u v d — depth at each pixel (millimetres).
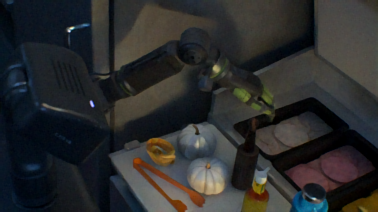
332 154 1554
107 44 1350
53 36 1597
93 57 1352
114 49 1369
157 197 1345
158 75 1202
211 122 1606
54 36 1588
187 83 1581
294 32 1709
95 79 1264
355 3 1380
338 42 1536
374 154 1528
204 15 1465
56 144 643
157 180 1392
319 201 1073
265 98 1208
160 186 1376
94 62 1361
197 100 1646
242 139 1522
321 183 1448
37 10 1673
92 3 1260
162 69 1188
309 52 1675
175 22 1425
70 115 630
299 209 1089
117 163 1430
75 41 1432
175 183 1365
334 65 1614
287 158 1469
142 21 1365
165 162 1430
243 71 1212
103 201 1683
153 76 1206
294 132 1613
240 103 1634
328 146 1549
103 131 653
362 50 1455
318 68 1740
